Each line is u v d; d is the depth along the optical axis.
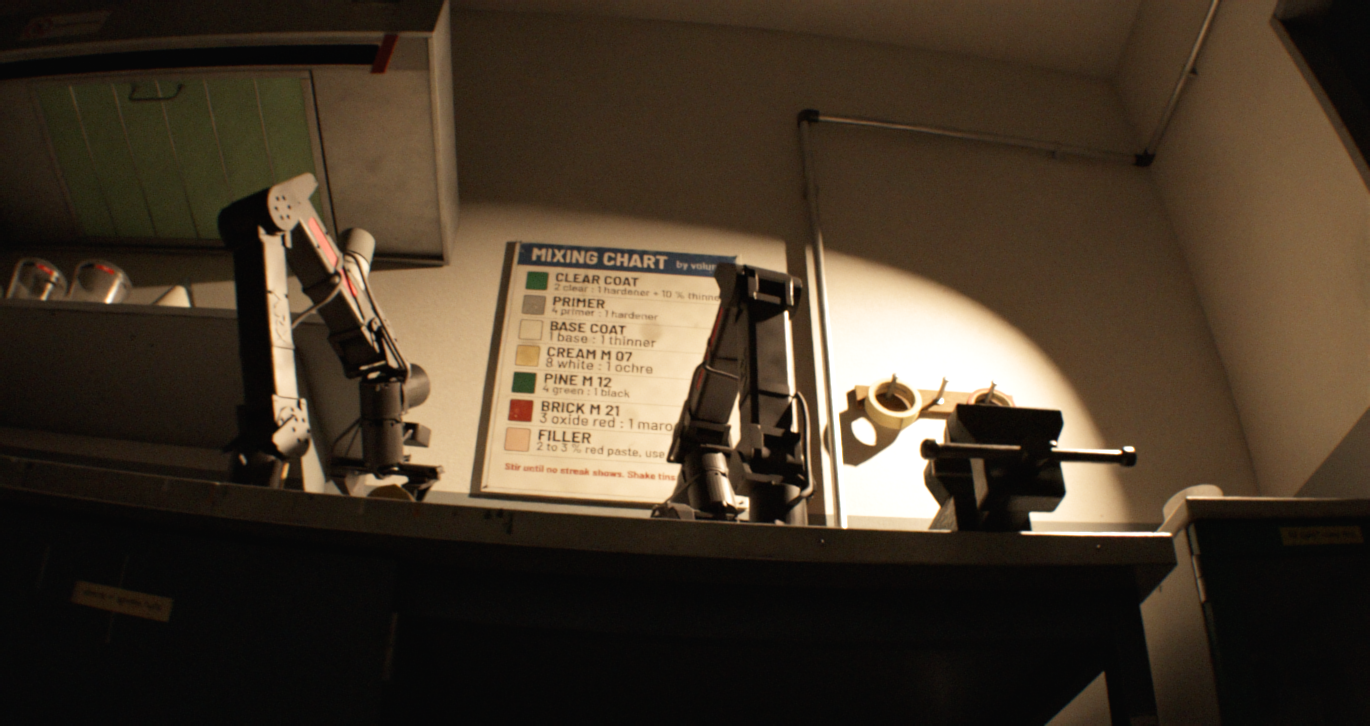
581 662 1.253
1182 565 1.180
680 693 1.331
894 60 2.663
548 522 1.041
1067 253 2.295
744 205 2.271
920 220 2.302
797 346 2.054
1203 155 2.245
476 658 1.254
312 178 1.275
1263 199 1.983
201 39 1.623
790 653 1.227
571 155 2.316
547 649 1.224
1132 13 2.571
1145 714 1.016
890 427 1.925
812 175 2.299
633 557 1.040
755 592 1.078
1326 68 1.777
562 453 1.850
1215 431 2.033
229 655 0.935
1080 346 2.131
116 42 1.606
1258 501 1.192
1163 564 1.074
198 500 1.007
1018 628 1.076
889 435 1.950
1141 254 2.327
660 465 1.855
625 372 1.967
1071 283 2.239
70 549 0.973
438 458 1.827
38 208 1.930
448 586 1.047
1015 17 2.618
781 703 1.361
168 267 2.025
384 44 1.626
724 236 2.210
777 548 1.048
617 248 2.149
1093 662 1.130
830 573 1.066
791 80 2.558
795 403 1.973
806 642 1.056
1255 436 1.990
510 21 2.610
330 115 1.792
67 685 0.883
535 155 2.306
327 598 0.987
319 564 1.008
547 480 1.815
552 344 1.989
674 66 2.546
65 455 1.732
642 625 1.044
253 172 1.890
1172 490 1.934
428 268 2.083
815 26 2.675
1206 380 2.115
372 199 1.958
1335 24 2.498
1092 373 2.091
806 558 1.045
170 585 0.969
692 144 2.374
